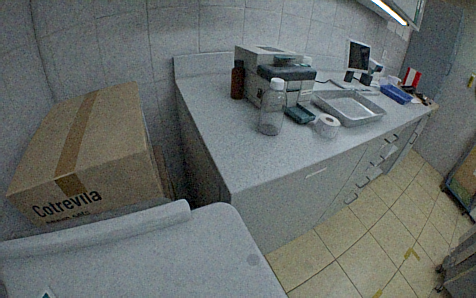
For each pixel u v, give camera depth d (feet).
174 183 3.707
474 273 1.211
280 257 3.396
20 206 0.650
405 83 4.327
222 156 1.267
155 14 1.758
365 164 2.504
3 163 0.729
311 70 1.653
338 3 2.530
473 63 2.835
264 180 1.126
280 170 1.197
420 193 4.643
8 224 0.644
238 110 1.771
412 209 4.158
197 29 2.109
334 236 3.730
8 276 0.272
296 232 3.020
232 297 0.467
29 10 0.848
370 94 2.642
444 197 4.405
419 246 3.178
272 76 1.487
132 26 1.726
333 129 1.457
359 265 3.119
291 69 1.566
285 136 1.493
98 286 0.416
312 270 3.150
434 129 5.500
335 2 2.499
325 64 3.296
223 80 2.399
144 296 0.433
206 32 2.183
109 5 1.424
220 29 2.228
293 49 2.889
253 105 1.874
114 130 1.107
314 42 2.946
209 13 2.023
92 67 1.776
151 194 1.211
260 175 1.155
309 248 3.535
